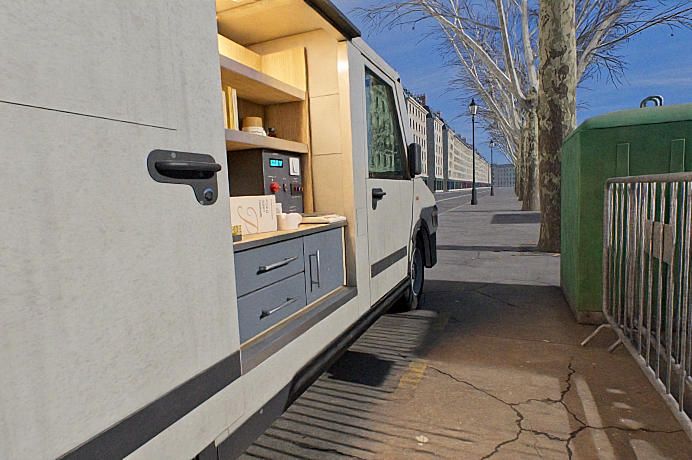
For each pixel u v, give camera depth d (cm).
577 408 179.3
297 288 155.0
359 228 199.5
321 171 204.5
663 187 160.0
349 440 163.3
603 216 258.5
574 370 215.7
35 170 60.2
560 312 313.7
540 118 589.5
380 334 282.5
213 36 96.1
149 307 79.0
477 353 243.2
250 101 198.6
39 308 60.7
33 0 59.8
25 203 58.9
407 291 310.2
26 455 59.0
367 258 211.1
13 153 57.5
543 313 313.0
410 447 157.2
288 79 202.6
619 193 267.8
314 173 206.2
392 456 152.3
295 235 149.2
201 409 92.1
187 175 88.0
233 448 108.9
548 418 172.6
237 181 180.0
